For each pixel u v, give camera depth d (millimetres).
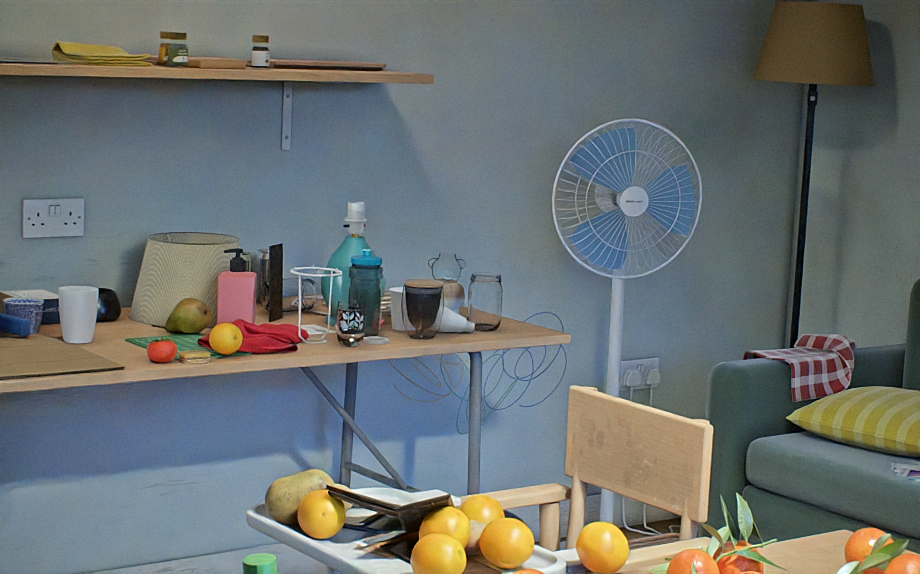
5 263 4064
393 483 4401
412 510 2321
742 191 5411
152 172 4247
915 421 4418
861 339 5371
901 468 4348
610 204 4716
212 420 4442
